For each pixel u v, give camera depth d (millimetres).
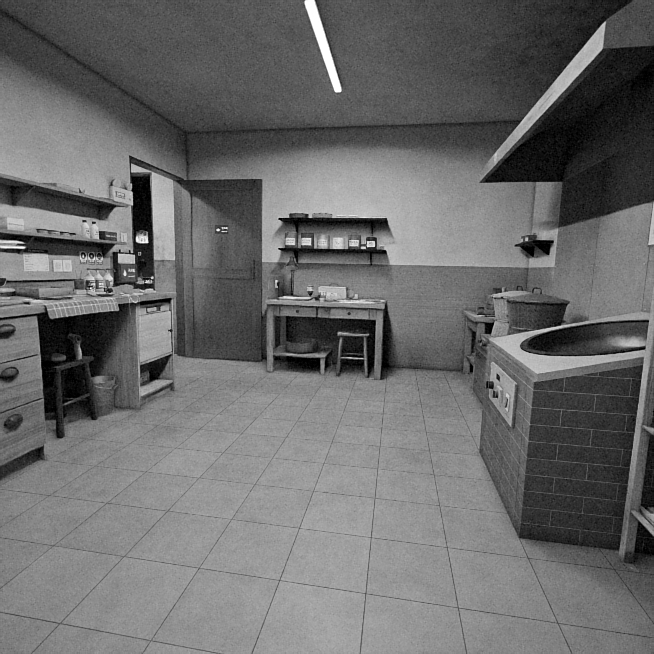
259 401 3373
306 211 4625
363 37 2725
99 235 3337
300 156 4559
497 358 2193
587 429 1603
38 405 2199
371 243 4368
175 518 1782
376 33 2675
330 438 2667
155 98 3800
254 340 4772
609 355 1636
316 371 4410
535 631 1261
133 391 3109
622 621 1305
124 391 3122
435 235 4424
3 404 2000
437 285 4486
